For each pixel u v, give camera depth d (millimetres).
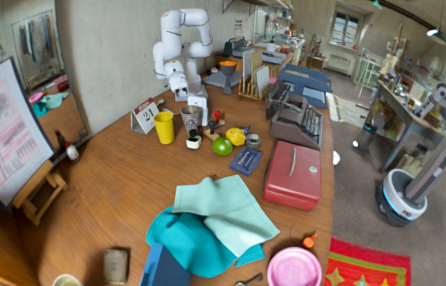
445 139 633
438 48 1991
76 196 409
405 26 2450
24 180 282
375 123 1764
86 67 528
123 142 629
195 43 798
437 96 673
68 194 407
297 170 472
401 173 1184
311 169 475
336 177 1499
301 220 423
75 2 355
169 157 585
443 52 1823
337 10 3795
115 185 468
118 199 432
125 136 659
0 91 187
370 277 740
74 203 389
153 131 696
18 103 257
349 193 1346
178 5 842
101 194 434
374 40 3521
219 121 748
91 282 237
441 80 2007
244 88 979
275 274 307
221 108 873
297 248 335
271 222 417
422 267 639
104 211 394
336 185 1422
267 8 2288
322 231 393
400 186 1064
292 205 446
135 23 655
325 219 421
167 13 550
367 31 3398
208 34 707
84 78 537
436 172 705
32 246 233
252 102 947
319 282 268
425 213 1044
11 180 235
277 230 398
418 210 848
